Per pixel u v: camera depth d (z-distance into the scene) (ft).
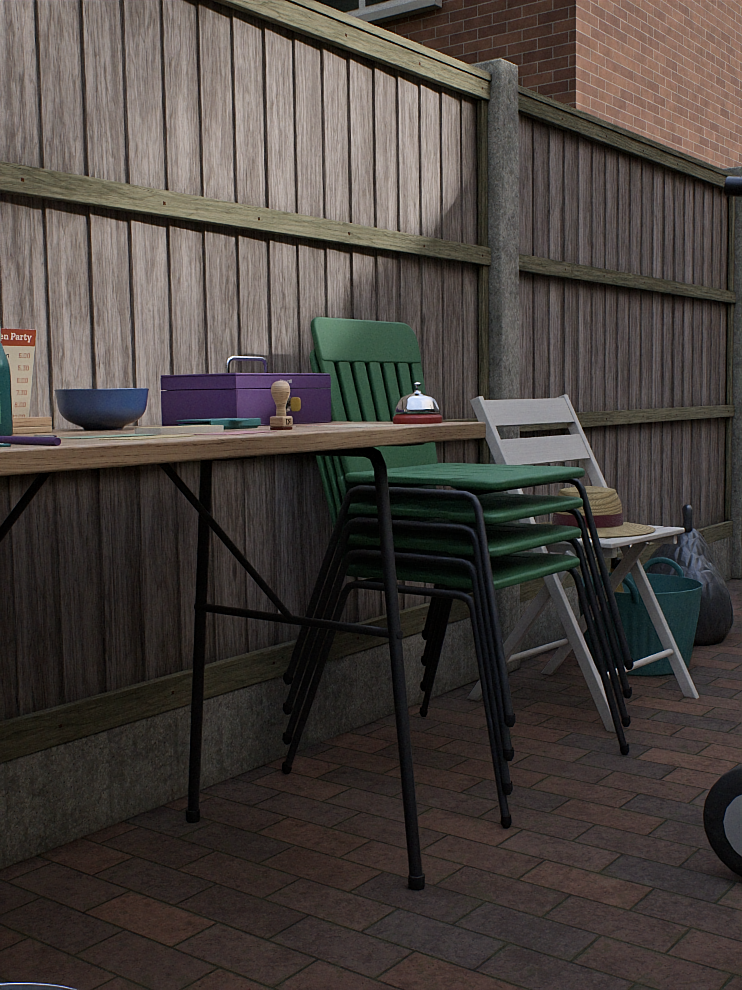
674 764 8.160
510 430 10.670
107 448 4.288
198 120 7.629
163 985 5.209
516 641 9.574
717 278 15.346
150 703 7.350
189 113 7.553
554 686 10.357
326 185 8.687
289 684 8.460
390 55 9.120
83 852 6.744
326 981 5.222
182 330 7.570
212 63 7.693
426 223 9.785
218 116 7.762
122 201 6.997
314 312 8.657
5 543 6.555
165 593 7.556
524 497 8.223
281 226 8.167
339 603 7.814
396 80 9.379
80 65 6.839
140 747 7.311
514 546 7.344
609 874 6.327
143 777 7.342
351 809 7.375
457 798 7.545
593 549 9.099
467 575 7.444
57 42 6.686
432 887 6.195
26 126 6.547
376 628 6.210
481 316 10.480
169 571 7.580
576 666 11.093
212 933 5.705
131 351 7.249
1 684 6.567
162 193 7.254
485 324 10.500
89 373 6.986
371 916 5.863
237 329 8.008
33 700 6.739
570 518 9.494
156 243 7.369
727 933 5.622
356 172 8.984
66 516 6.873
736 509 15.896
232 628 8.080
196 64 7.593
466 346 10.374
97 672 7.130
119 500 7.205
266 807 7.433
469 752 8.502
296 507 8.591
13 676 6.638
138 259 7.240
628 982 5.173
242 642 8.178
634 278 12.983
